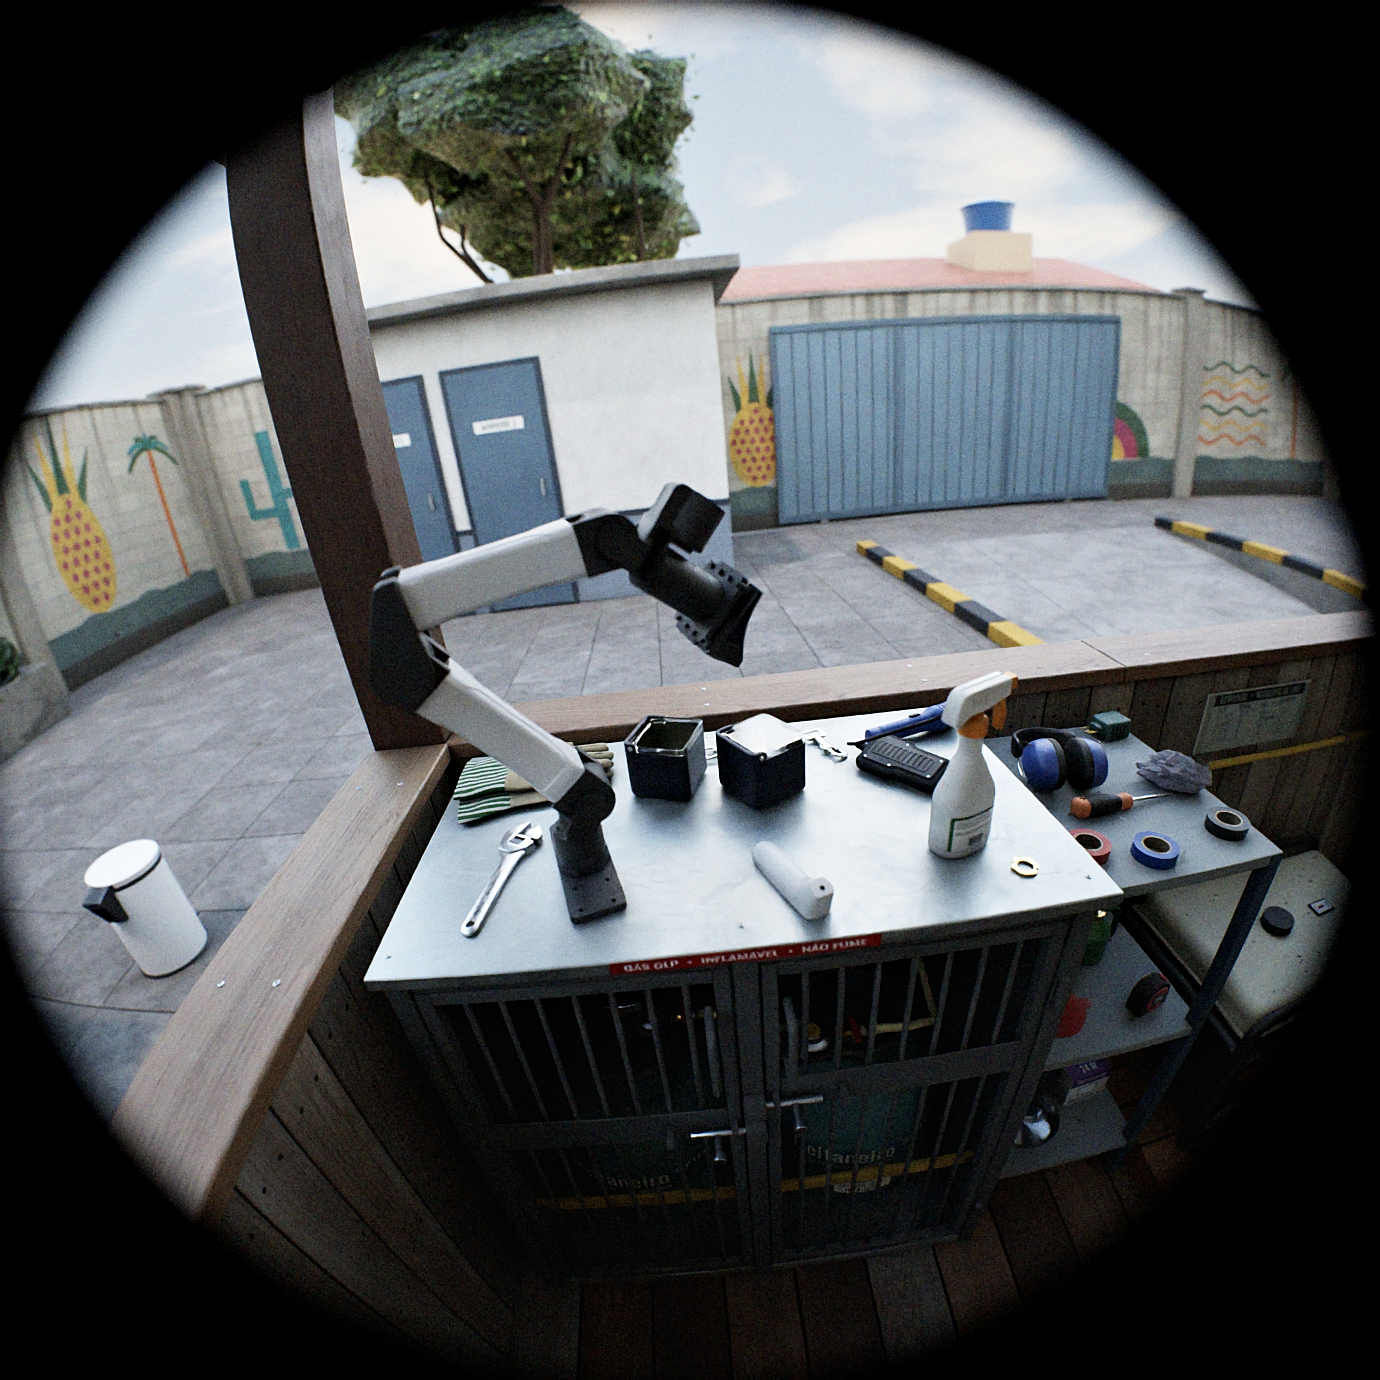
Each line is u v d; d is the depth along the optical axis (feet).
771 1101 2.623
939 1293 3.271
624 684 12.738
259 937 2.331
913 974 2.395
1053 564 18.662
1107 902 2.151
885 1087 2.694
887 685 3.809
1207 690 3.833
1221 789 4.199
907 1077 2.669
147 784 10.913
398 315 14.678
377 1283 2.135
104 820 9.793
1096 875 2.240
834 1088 2.676
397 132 21.602
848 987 3.979
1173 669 3.688
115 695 16.336
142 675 17.822
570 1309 3.457
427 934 2.378
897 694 3.700
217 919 7.271
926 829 2.630
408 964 2.241
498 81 18.883
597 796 2.392
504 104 19.505
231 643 19.779
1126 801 2.902
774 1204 3.140
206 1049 1.840
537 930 2.346
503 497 17.510
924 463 25.067
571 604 18.925
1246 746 4.046
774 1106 2.585
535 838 2.810
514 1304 3.458
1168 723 3.930
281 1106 1.889
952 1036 3.702
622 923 2.335
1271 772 4.163
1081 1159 3.864
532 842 2.786
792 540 23.983
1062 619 15.489
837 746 3.341
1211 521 21.207
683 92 25.916
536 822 3.001
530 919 2.404
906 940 2.176
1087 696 3.819
